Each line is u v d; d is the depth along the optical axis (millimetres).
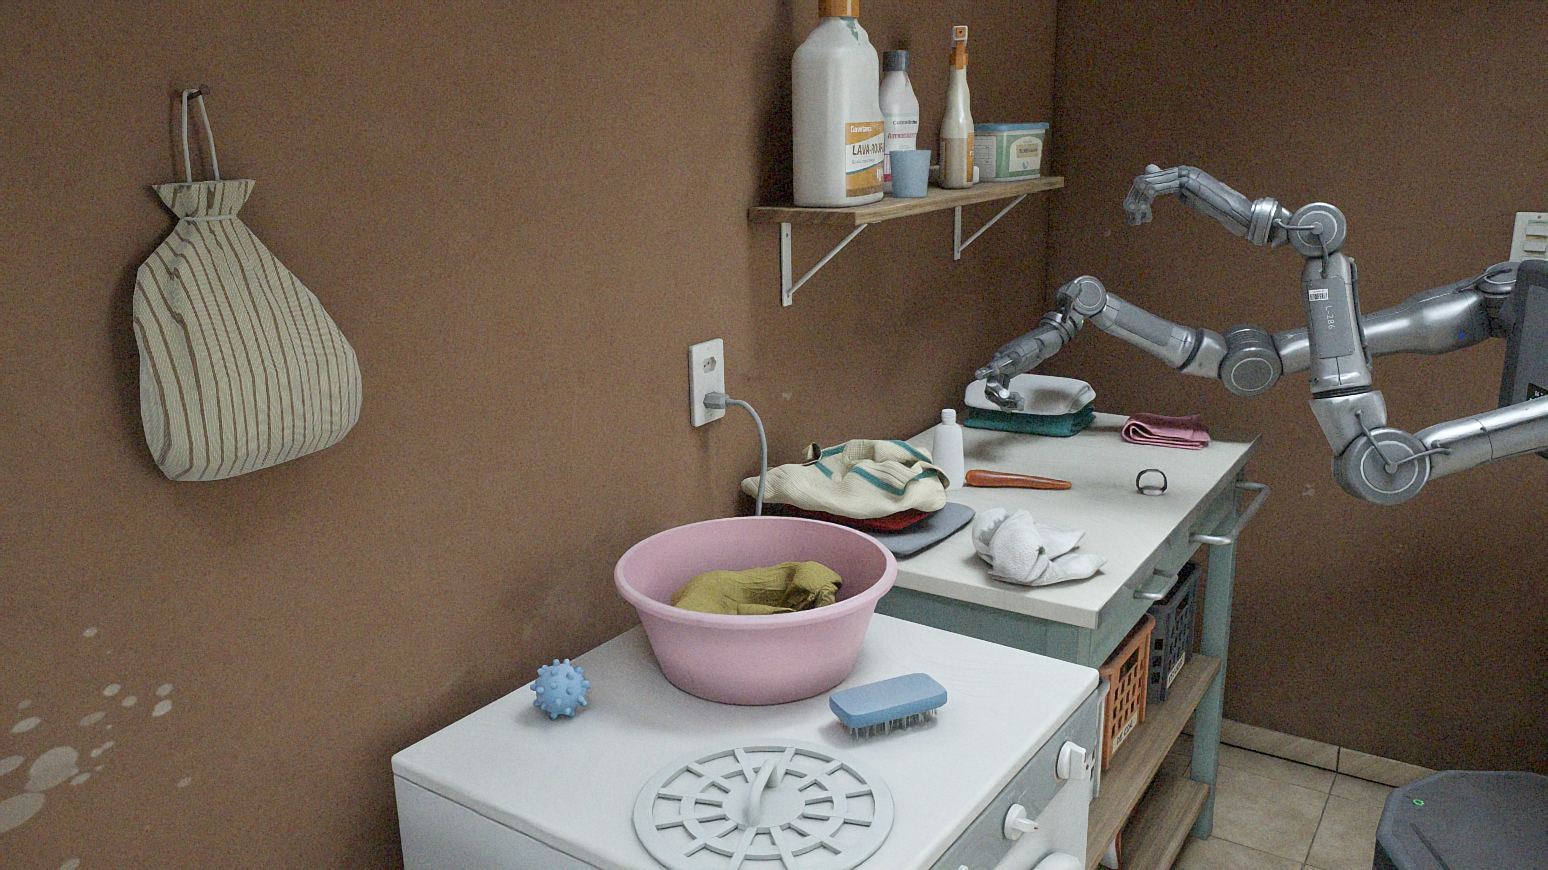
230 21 1057
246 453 1043
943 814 1144
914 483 1716
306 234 1149
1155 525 1808
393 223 1233
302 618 1202
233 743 1154
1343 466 1595
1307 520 2653
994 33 2425
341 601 1240
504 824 1178
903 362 2269
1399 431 1565
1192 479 2023
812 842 1094
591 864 1112
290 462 1167
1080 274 2803
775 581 1529
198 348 996
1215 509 2174
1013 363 2056
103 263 992
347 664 1256
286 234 1131
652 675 1437
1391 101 2377
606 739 1293
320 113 1145
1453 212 2363
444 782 1222
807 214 1712
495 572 1423
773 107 1791
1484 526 2463
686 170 1633
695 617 1287
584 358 1507
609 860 1094
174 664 1091
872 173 1772
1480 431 1545
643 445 1631
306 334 1079
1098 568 1611
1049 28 2669
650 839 1101
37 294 951
